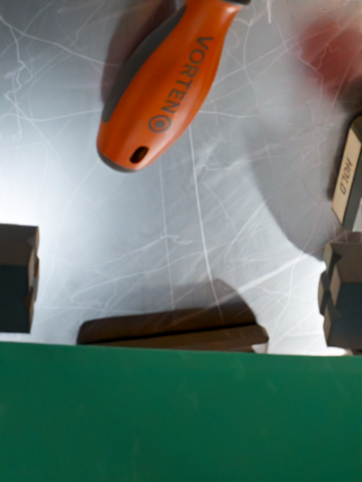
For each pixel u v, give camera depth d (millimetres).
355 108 343
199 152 332
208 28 275
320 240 382
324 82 330
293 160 349
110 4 282
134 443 120
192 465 118
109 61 295
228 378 134
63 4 277
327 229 379
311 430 127
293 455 122
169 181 335
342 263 182
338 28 317
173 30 276
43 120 301
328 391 135
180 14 277
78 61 291
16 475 111
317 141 347
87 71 295
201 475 117
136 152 299
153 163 328
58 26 281
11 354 131
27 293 168
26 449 115
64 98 298
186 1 278
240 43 308
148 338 382
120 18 287
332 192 366
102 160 298
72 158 315
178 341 384
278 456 122
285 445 124
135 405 126
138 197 335
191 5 275
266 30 308
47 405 123
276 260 381
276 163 347
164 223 348
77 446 117
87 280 353
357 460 123
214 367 136
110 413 124
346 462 123
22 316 170
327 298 191
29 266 166
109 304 366
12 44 279
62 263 343
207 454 120
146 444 120
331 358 143
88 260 347
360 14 316
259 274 383
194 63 278
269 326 407
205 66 281
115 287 361
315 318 414
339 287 177
